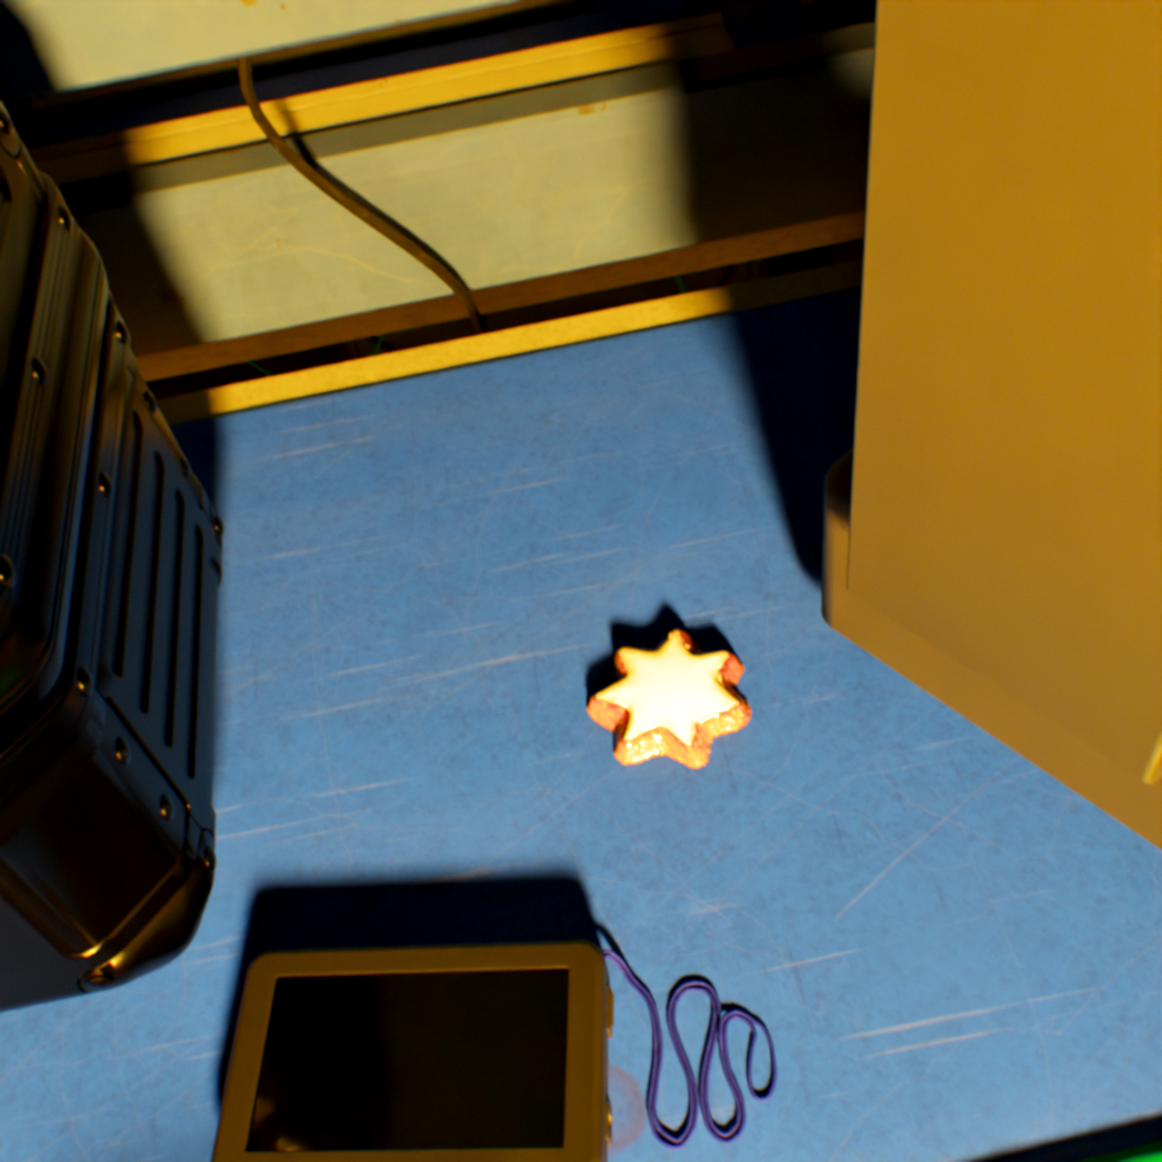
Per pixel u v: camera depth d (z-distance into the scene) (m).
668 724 0.466
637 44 0.663
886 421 0.307
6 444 0.322
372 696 0.503
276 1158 0.379
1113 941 0.406
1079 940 0.407
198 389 2.069
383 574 0.542
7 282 0.350
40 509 0.332
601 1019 0.394
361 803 0.472
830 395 0.576
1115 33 0.204
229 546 0.564
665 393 0.591
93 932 0.376
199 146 0.654
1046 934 0.410
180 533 0.461
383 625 0.525
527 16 0.905
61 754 0.333
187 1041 0.423
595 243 0.684
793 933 0.420
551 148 0.638
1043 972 0.402
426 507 0.564
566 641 0.508
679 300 0.635
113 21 0.476
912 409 0.298
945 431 0.294
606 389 0.598
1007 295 0.254
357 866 0.456
